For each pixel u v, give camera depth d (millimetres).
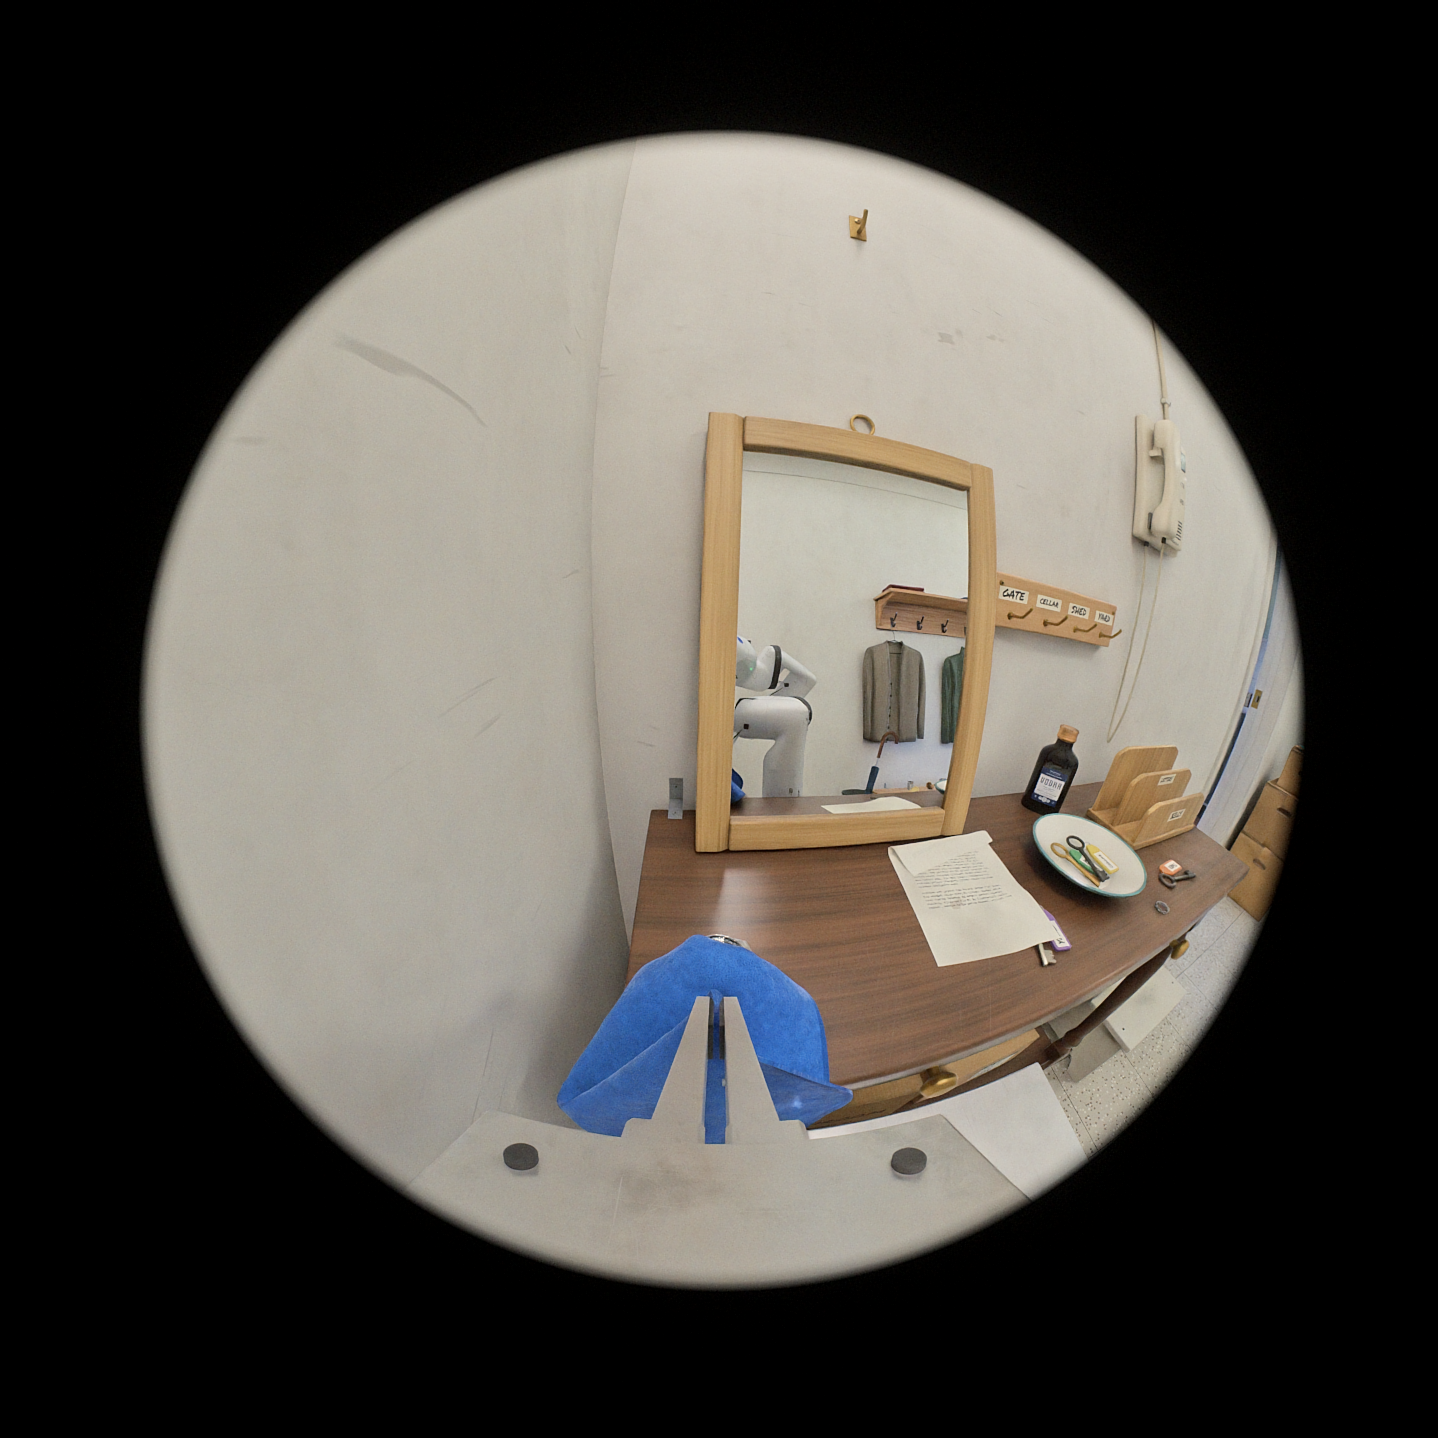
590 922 376
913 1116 208
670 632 412
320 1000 57
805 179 194
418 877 119
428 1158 65
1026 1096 193
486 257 87
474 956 150
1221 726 577
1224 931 682
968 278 249
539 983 222
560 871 296
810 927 303
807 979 253
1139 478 337
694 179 194
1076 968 216
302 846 66
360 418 70
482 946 159
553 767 292
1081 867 319
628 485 351
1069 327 260
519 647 224
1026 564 401
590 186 131
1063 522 379
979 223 203
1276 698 641
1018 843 395
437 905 129
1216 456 306
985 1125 180
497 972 169
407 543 110
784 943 287
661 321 282
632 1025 192
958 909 308
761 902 332
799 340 298
